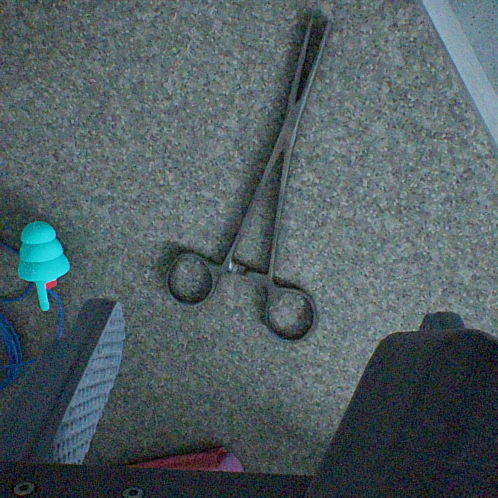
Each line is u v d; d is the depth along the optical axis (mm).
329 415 486
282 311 466
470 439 55
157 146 444
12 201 481
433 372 57
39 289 473
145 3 414
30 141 462
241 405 499
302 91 412
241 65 414
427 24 389
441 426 55
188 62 421
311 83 406
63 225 479
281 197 433
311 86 407
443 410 56
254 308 469
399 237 430
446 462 55
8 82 451
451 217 419
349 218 433
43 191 473
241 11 404
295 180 432
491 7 1211
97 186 463
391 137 410
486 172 405
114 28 423
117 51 428
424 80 395
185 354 494
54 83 444
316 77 407
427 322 251
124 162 453
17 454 175
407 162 413
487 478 55
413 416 57
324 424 489
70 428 196
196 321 483
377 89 402
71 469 155
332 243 441
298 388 484
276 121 422
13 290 507
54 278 474
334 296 454
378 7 387
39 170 468
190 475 154
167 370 502
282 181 430
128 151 449
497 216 413
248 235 452
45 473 153
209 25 410
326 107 412
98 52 431
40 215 480
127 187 458
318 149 422
